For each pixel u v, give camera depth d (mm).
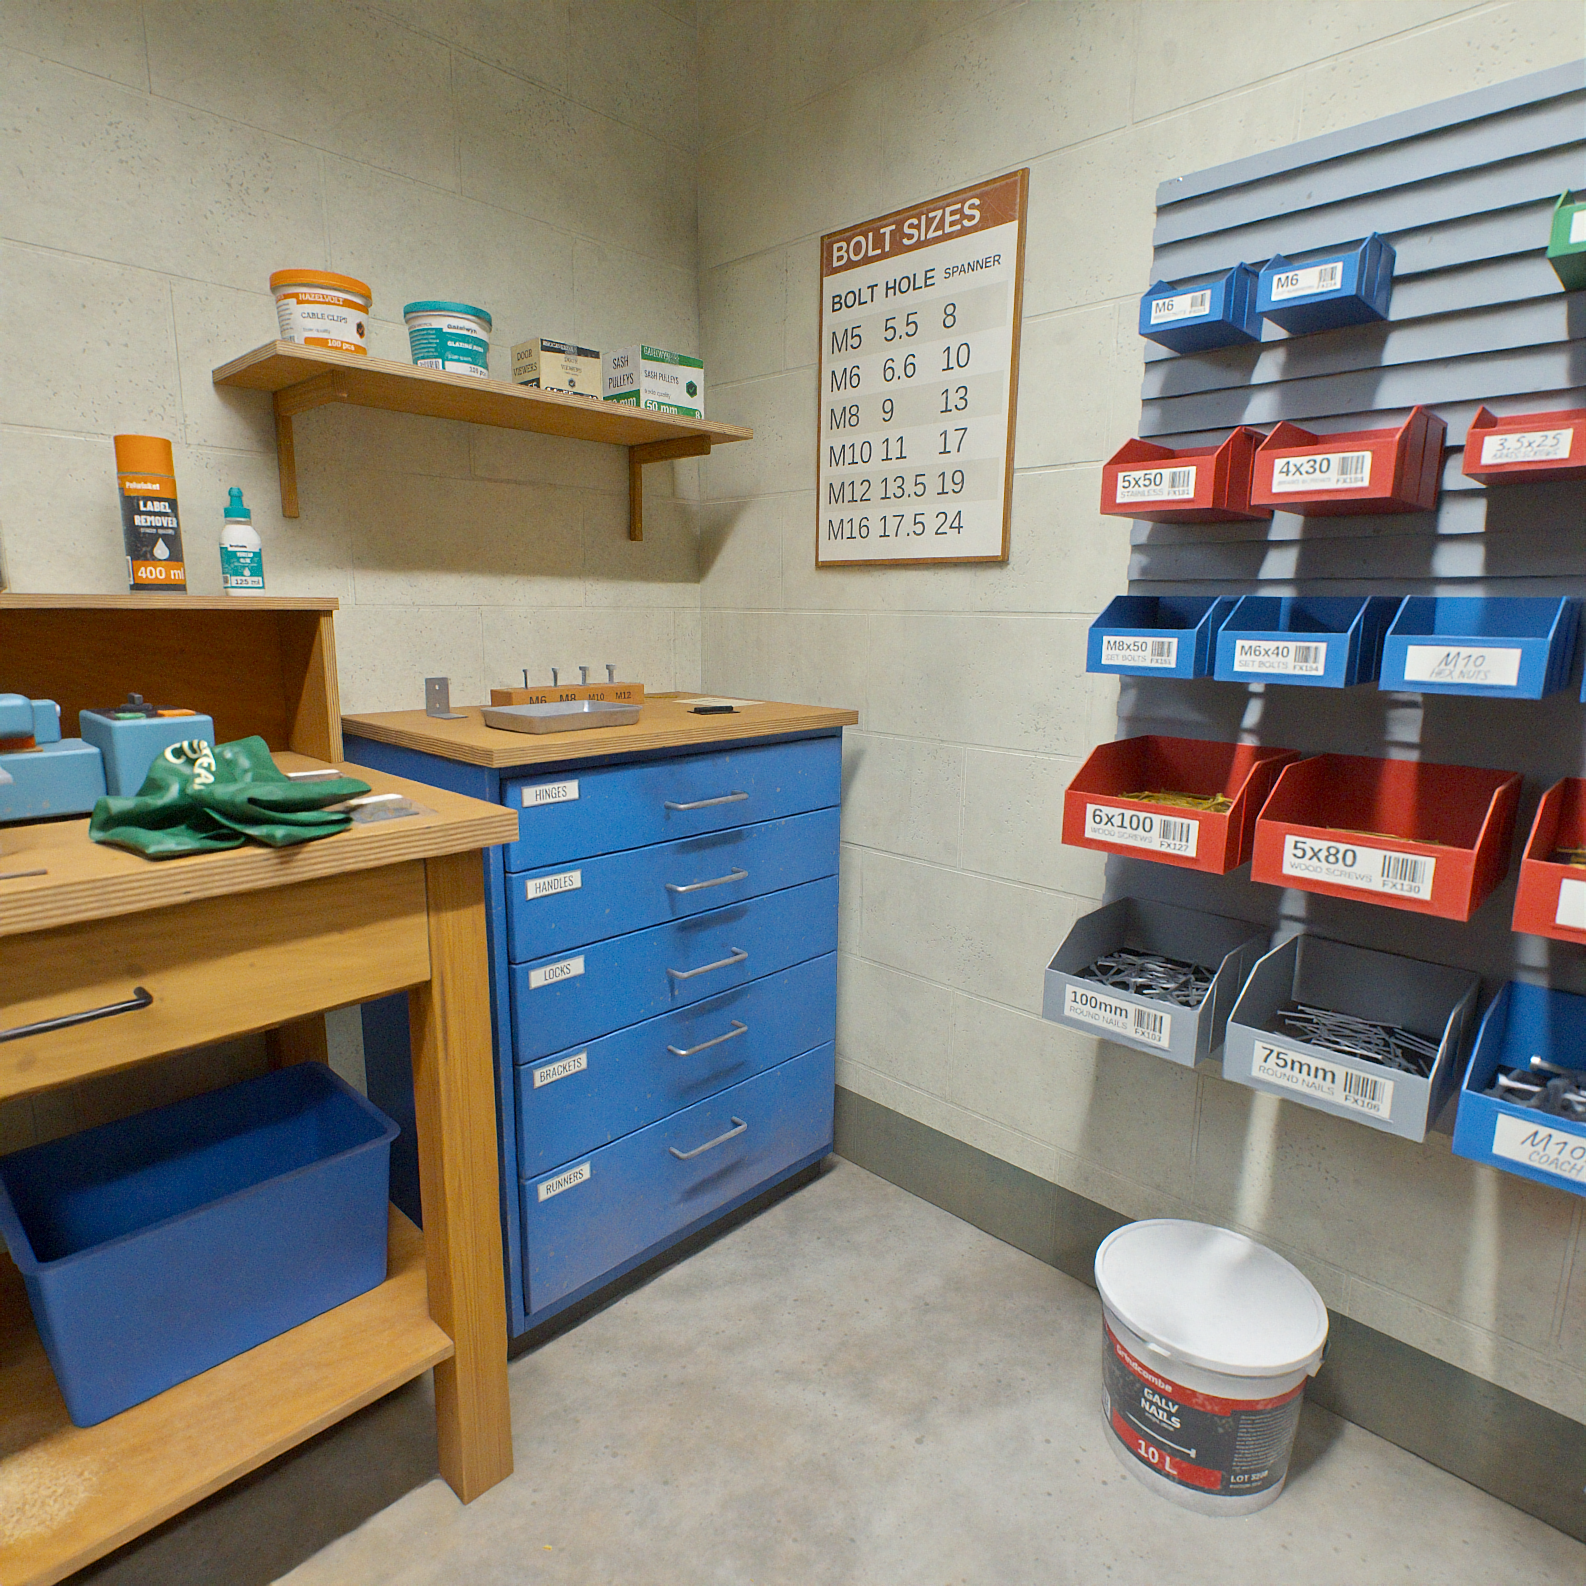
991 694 1645
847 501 1790
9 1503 982
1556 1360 1207
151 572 1281
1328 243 1198
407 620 1667
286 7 1412
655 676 2068
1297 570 1270
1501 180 1085
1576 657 1085
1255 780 1185
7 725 985
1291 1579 1164
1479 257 1098
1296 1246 1410
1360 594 1233
